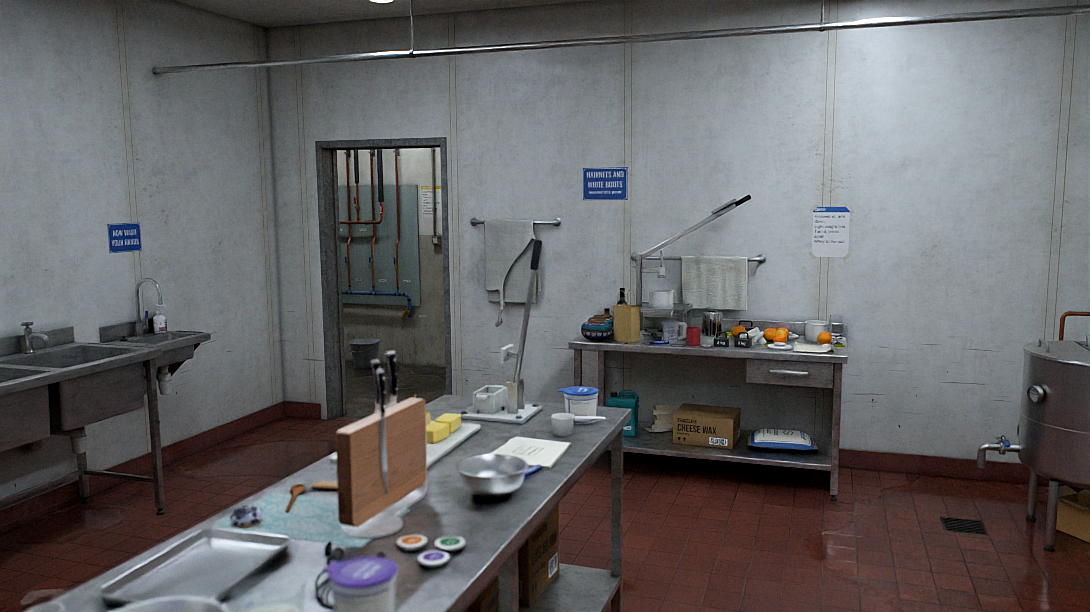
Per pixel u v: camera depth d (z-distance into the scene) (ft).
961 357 15.950
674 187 17.284
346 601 5.101
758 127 16.606
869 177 16.071
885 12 15.626
